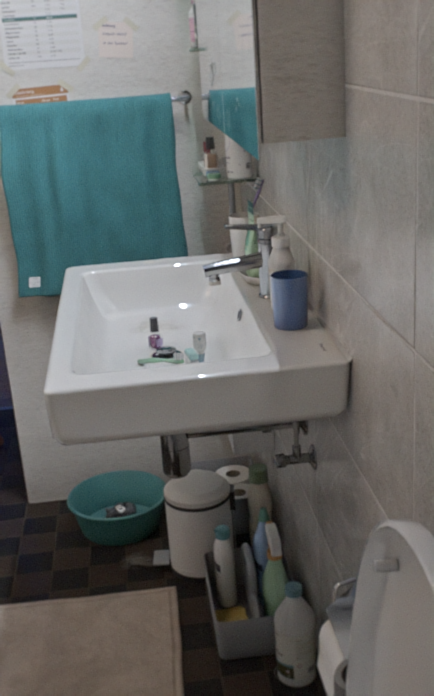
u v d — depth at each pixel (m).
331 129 1.278
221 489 2.234
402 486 1.177
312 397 1.398
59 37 2.292
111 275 2.037
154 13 2.301
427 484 1.068
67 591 2.276
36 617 2.174
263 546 2.099
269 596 1.981
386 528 0.981
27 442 2.661
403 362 1.115
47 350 2.572
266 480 2.334
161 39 2.324
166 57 2.340
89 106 2.291
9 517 2.655
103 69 2.332
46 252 2.397
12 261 2.473
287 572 2.137
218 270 1.709
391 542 1.014
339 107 1.269
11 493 2.797
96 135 2.325
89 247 2.424
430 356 1.009
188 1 2.301
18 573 2.369
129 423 1.377
